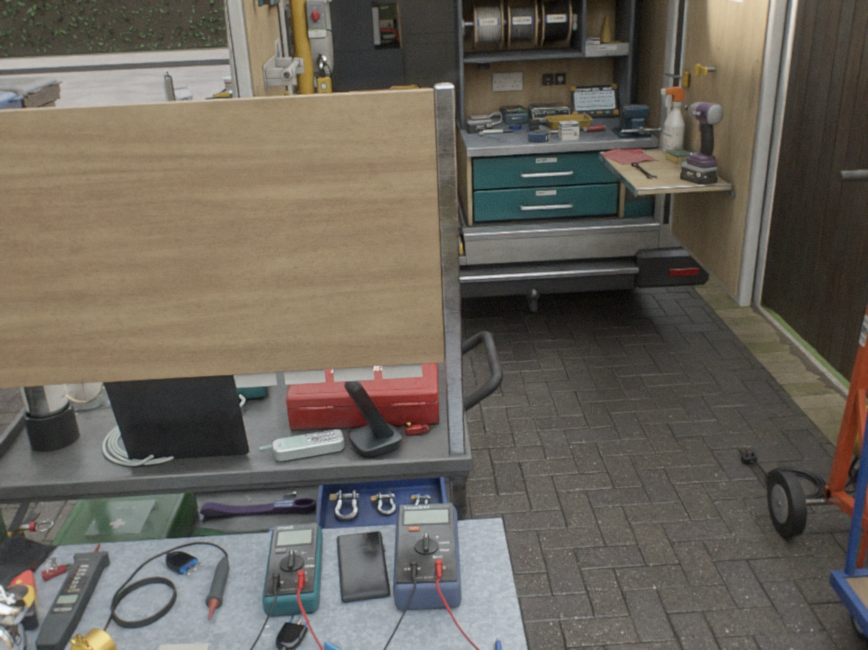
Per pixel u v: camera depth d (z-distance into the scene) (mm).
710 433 3236
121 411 1547
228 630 1289
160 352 1446
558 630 2349
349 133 1312
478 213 3792
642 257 3716
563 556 2626
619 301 4439
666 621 2361
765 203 2760
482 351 3968
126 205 1342
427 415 1686
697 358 3811
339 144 1318
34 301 1399
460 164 4103
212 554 1453
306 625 1278
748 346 3898
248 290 1408
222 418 1569
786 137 3873
